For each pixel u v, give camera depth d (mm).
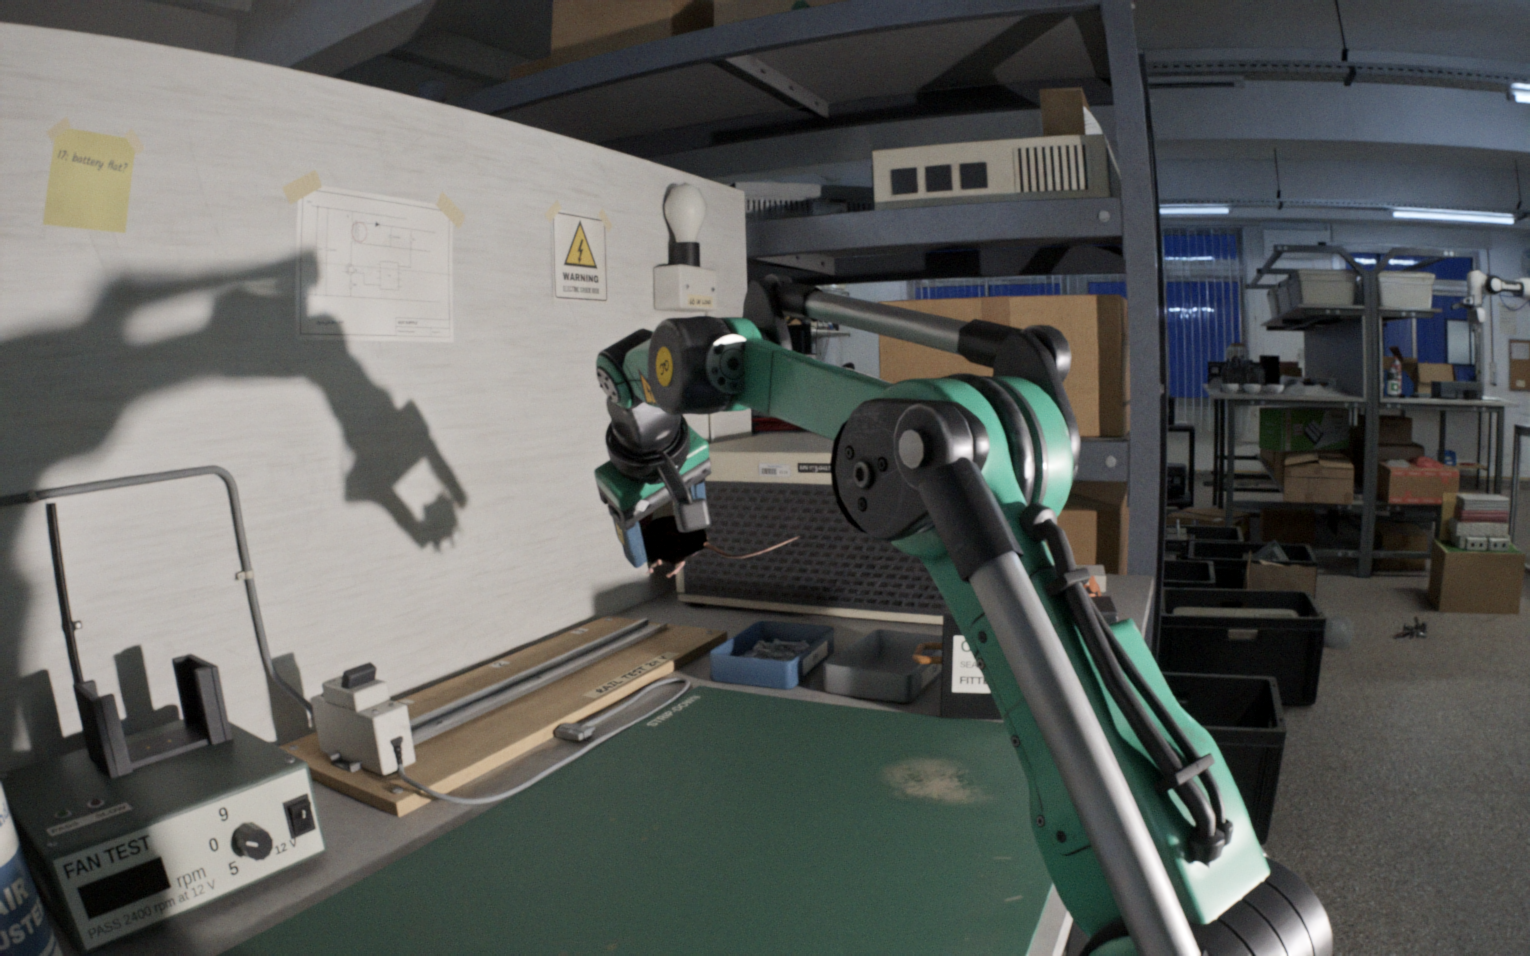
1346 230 7275
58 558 496
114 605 547
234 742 520
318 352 732
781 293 490
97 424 534
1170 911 189
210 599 631
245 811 457
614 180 1127
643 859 539
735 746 722
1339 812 1933
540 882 505
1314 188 7139
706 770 676
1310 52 4361
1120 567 1418
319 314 728
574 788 642
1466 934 1288
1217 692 2216
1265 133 4581
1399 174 6722
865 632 1046
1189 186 7684
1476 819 1710
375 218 780
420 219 833
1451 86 2888
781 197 1657
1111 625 275
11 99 429
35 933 277
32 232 467
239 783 460
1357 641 3240
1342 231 7295
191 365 611
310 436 728
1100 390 1363
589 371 1100
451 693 818
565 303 1052
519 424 987
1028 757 278
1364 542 4207
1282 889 227
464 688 833
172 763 474
